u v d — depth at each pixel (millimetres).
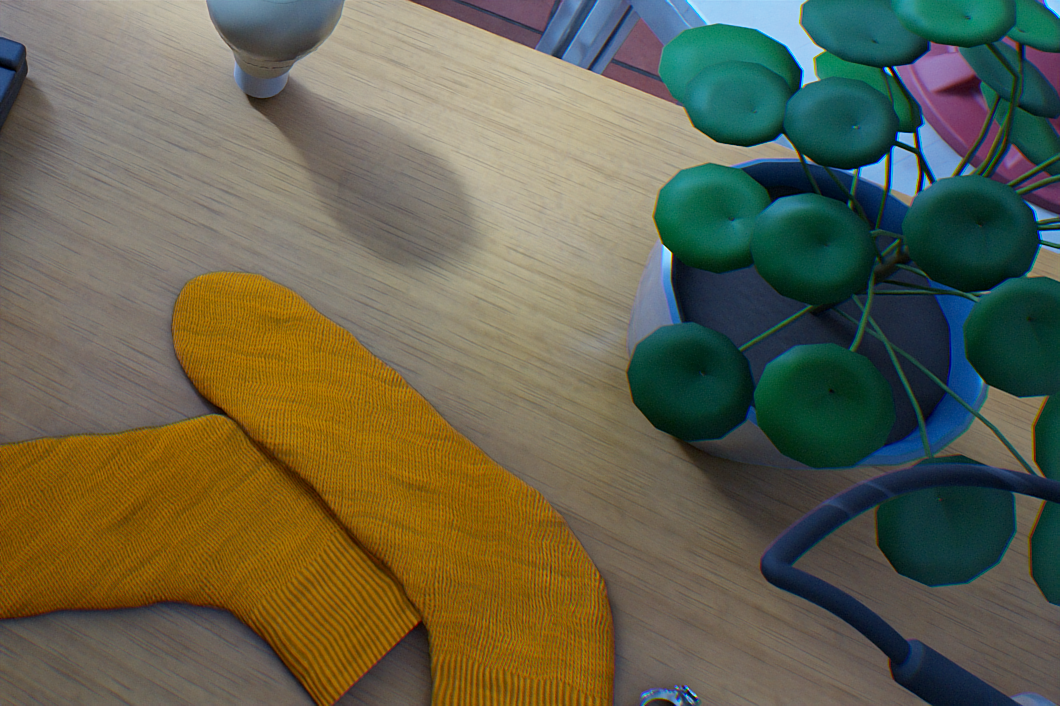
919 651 151
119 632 450
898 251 377
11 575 454
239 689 439
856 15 369
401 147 554
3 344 509
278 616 444
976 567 340
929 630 445
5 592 450
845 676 438
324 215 537
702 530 465
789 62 405
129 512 464
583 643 438
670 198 375
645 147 552
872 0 372
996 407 487
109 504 466
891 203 442
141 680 441
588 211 536
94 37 589
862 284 328
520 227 532
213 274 518
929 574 340
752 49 412
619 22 863
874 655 441
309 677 434
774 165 450
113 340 509
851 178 446
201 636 449
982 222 303
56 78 577
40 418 492
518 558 453
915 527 340
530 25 1628
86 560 456
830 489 472
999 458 477
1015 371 299
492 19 1634
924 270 304
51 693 440
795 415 344
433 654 436
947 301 430
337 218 536
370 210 538
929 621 447
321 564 453
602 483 475
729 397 376
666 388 382
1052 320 299
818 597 155
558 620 442
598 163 548
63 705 438
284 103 567
